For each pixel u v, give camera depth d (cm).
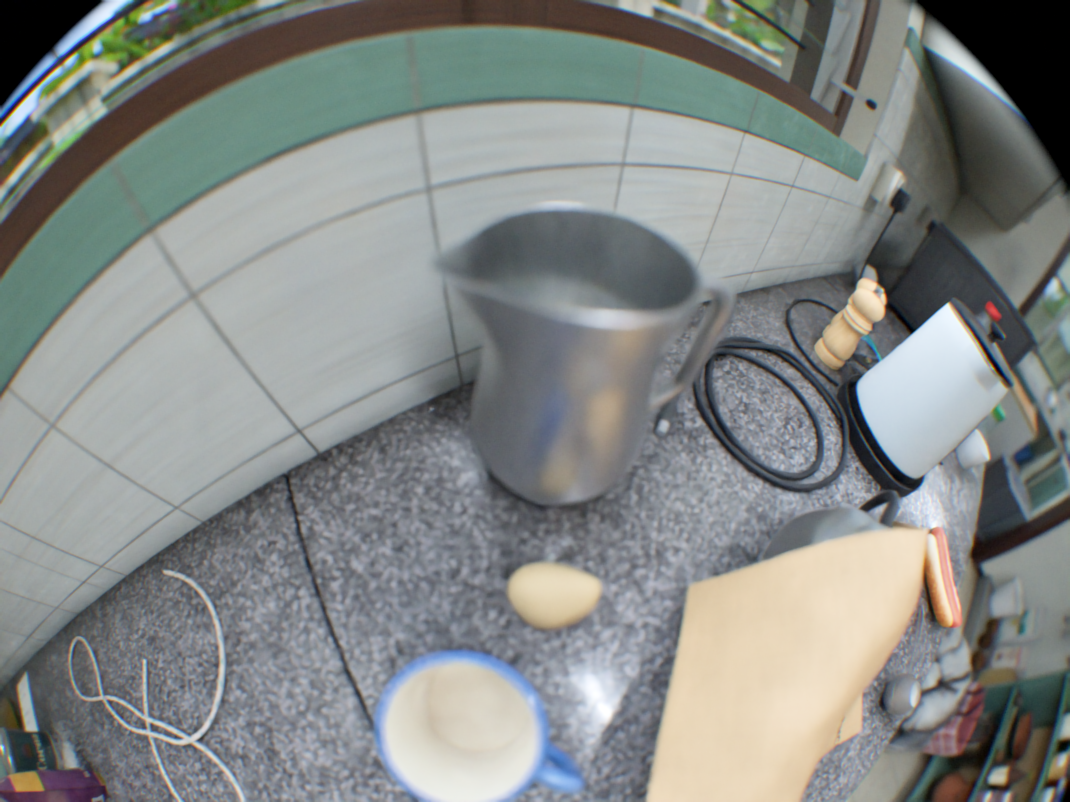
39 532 13.1
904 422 23.3
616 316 19.6
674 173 20.4
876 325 43.2
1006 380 9.9
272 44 5.7
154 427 17.4
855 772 16.6
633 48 9.7
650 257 14.9
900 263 66.4
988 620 71.8
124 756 16.4
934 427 19.8
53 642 19.8
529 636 24.4
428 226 18.2
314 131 9.8
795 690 13.1
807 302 42.7
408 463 30.1
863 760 16.9
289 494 29.3
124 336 11.6
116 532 20.6
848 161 20.2
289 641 23.8
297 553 26.8
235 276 14.1
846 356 33.1
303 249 15.4
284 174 11.0
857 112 14.6
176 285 12.0
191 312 13.9
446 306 24.6
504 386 16.7
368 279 19.4
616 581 25.9
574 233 15.8
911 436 22.9
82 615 22.4
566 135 15.5
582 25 10.3
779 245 34.4
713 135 17.2
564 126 14.8
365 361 25.1
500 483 29.2
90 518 17.3
